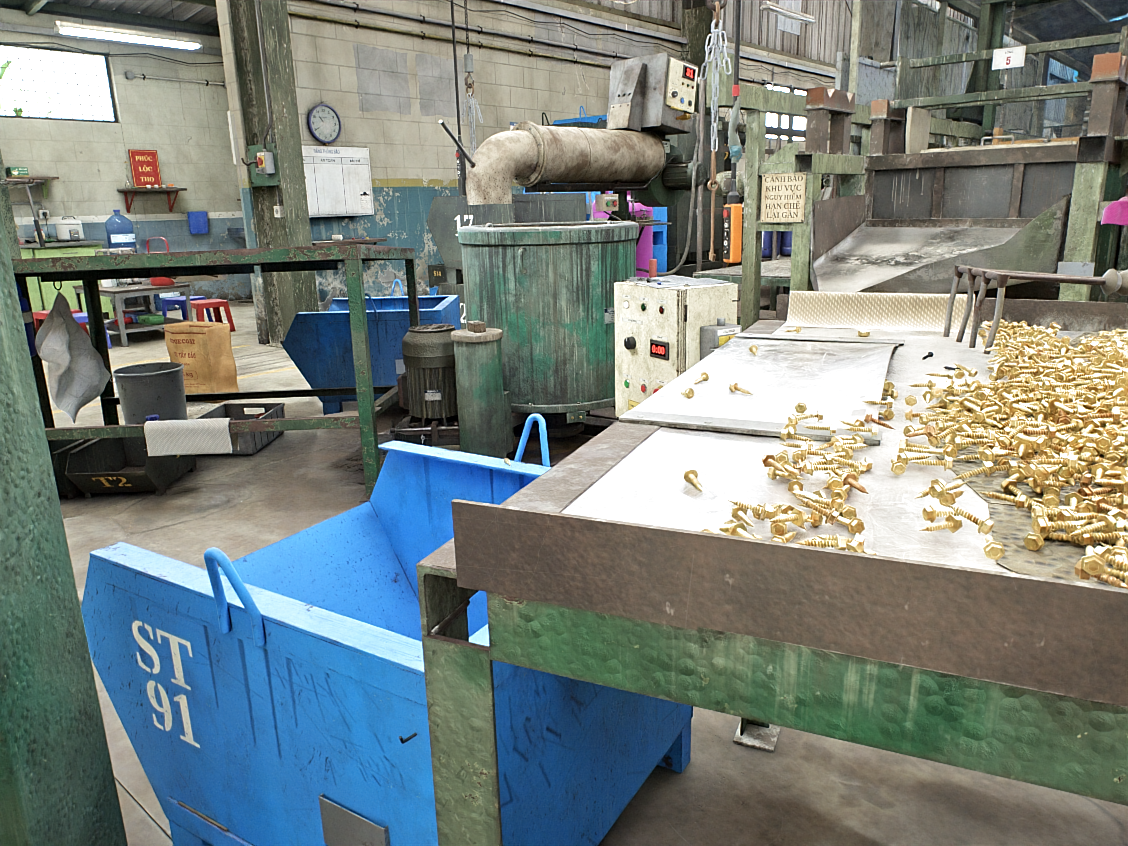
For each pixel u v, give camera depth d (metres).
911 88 4.284
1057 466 0.586
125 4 8.450
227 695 1.147
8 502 0.890
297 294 6.216
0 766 0.882
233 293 9.893
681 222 6.154
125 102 8.678
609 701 1.233
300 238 6.164
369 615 1.776
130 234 8.601
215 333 4.600
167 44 7.547
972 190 3.810
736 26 3.296
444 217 5.237
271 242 6.430
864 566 0.393
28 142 8.073
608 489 0.633
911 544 0.519
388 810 1.010
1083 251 3.054
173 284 6.945
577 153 3.740
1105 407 0.731
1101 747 0.369
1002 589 0.370
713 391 0.930
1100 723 0.366
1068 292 3.114
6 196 3.407
